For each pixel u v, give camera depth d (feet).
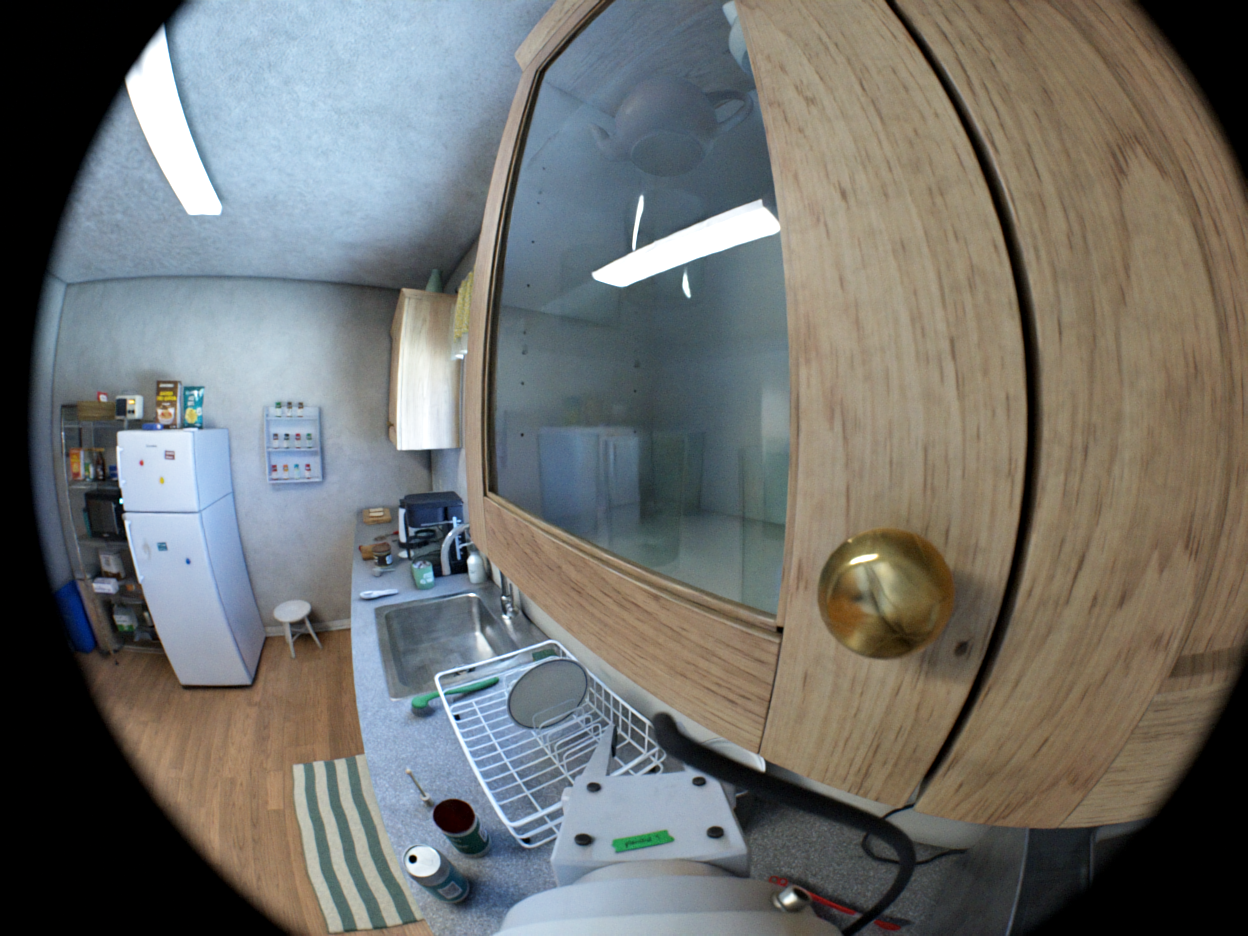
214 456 3.071
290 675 3.203
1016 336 0.194
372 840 1.187
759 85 0.362
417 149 2.725
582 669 1.986
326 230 3.645
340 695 3.449
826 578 0.234
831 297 0.319
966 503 0.228
